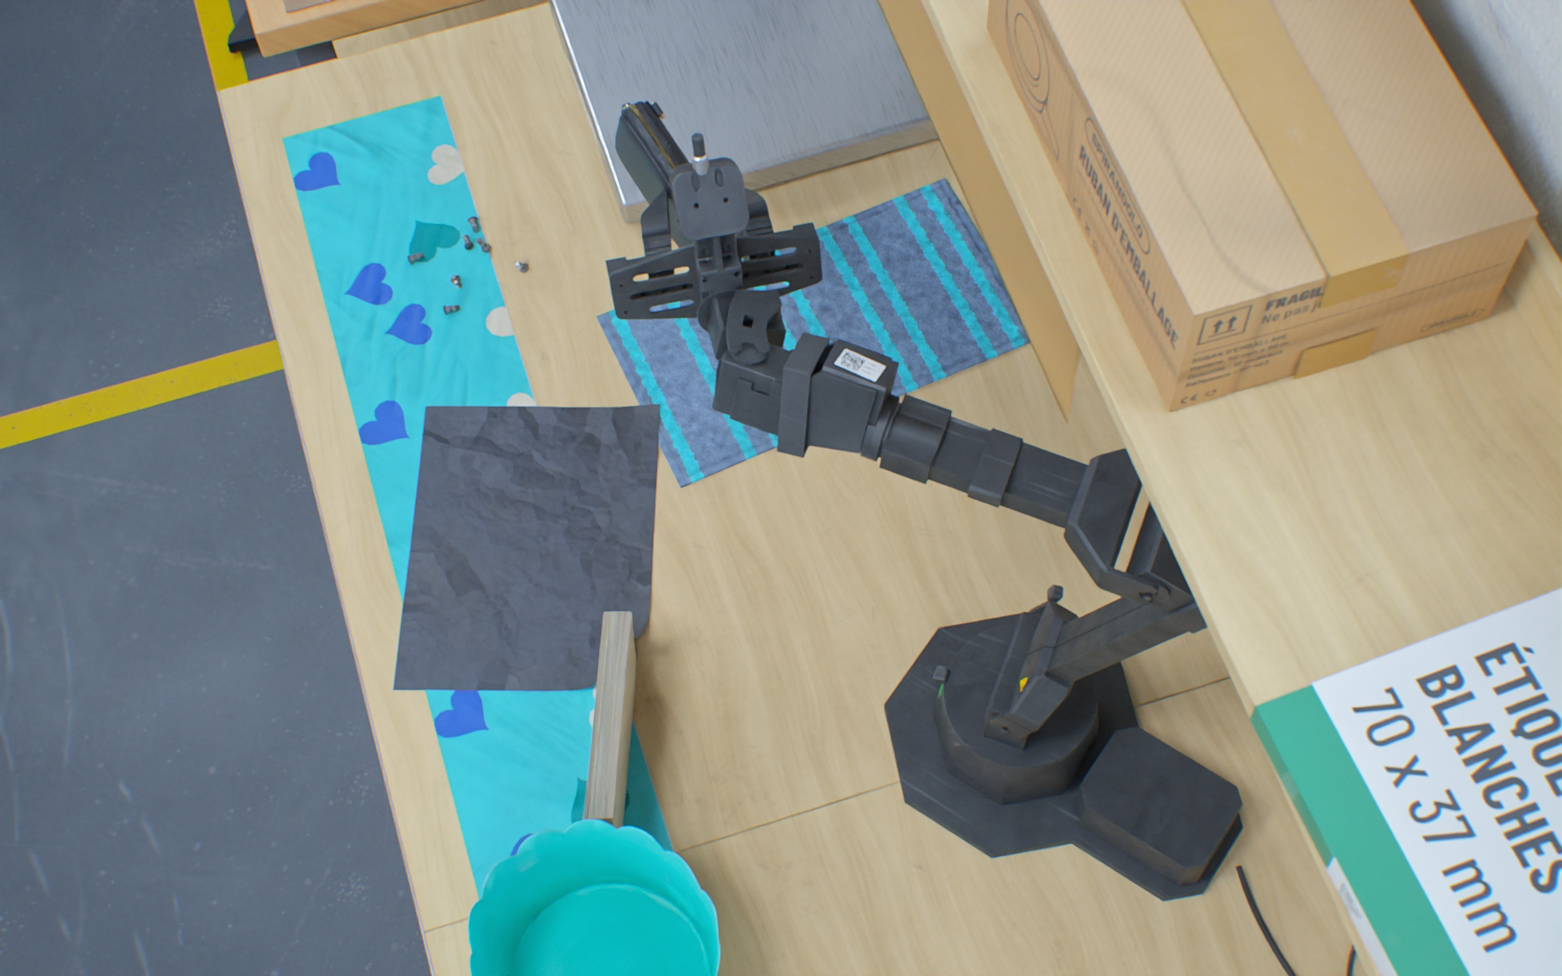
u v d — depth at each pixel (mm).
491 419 1944
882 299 1989
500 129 2102
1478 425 1249
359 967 2605
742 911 1721
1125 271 1258
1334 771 1129
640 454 1922
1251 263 1179
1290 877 1719
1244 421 1256
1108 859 1721
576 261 2025
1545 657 1156
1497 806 1117
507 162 2083
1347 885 1102
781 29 2093
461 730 1802
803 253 1504
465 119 2109
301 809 2704
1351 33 1252
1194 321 1171
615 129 2041
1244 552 1216
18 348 3047
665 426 1932
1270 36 1251
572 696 1813
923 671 1804
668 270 1519
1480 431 1248
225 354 3030
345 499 1912
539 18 2167
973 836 1734
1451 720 1141
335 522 1901
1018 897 1719
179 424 2979
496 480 1914
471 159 2086
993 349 1959
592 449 1927
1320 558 1212
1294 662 1183
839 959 1699
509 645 1837
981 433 1413
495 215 2053
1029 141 1357
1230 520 1225
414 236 2044
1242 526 1223
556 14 2113
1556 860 1102
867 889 1726
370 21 2180
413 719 1809
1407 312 1240
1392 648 1185
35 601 2856
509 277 2019
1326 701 1148
